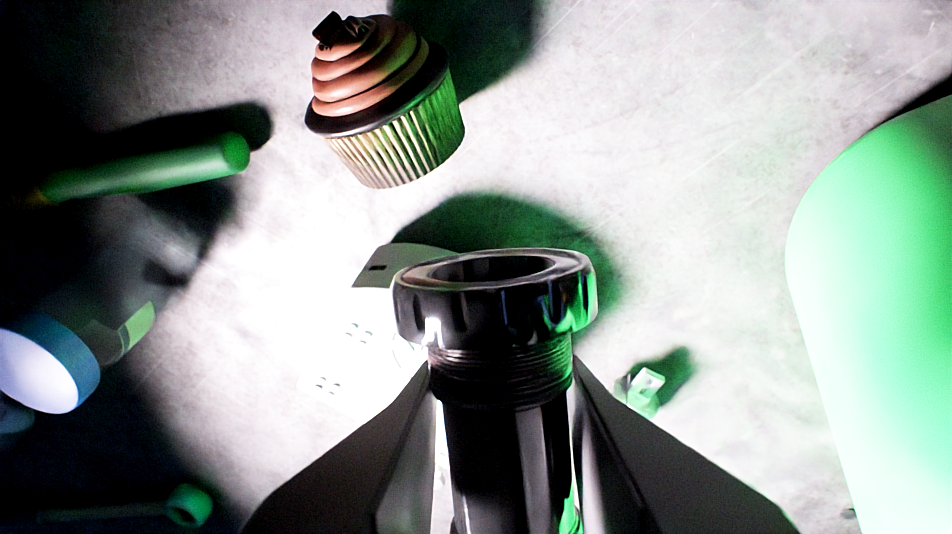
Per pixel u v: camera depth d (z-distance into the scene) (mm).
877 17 239
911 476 153
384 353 326
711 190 292
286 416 458
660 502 99
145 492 567
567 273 132
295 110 316
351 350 330
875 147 236
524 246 332
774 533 90
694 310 331
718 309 327
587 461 139
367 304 309
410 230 342
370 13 280
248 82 313
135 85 328
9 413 541
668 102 274
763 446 374
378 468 112
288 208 351
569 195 309
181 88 323
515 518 145
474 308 126
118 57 321
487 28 273
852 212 225
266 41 298
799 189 283
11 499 634
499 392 137
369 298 307
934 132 220
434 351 144
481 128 300
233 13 294
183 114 332
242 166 323
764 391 351
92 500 598
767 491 394
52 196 354
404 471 121
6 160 377
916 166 212
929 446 150
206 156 315
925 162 211
